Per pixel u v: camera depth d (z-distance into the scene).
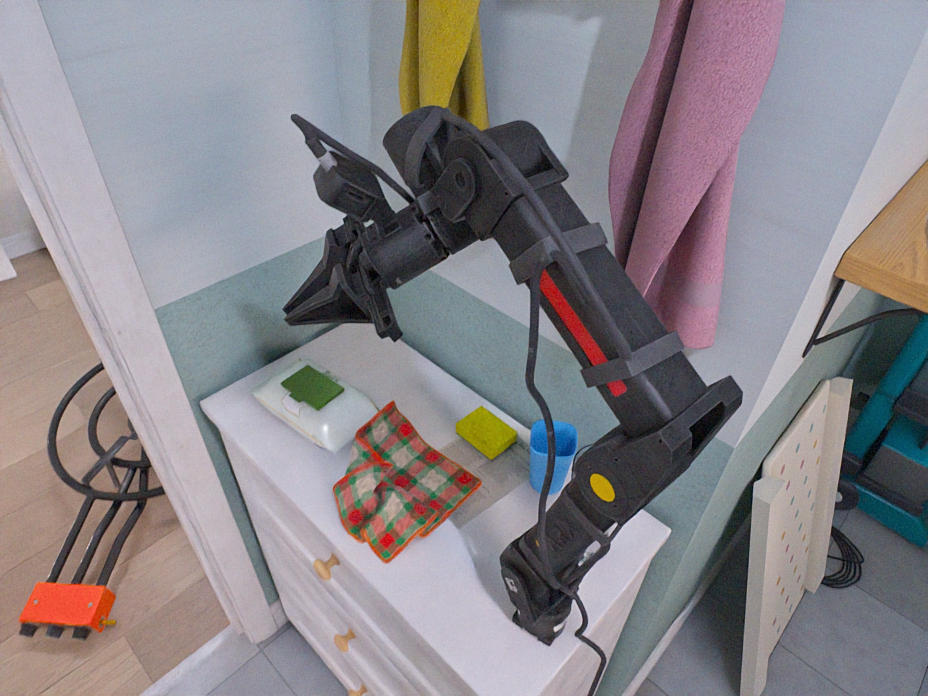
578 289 0.401
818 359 1.016
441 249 0.525
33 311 2.457
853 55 0.463
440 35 0.631
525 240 0.436
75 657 1.445
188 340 0.955
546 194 0.441
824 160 0.511
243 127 0.859
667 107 0.508
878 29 0.444
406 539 0.800
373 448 0.923
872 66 0.457
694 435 0.476
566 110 0.669
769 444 1.082
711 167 0.498
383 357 1.090
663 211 0.538
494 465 0.912
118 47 0.700
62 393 2.112
